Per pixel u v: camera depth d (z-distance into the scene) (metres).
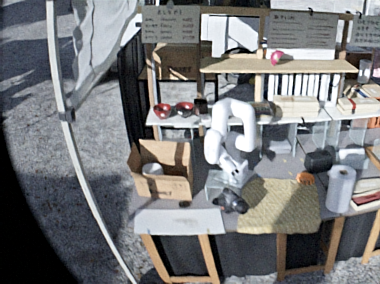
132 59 1.745
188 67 1.819
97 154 2.258
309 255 1.608
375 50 3.310
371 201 1.577
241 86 4.584
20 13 7.190
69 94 3.147
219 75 4.887
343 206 1.463
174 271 1.294
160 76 1.763
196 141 1.888
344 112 1.996
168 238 1.235
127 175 2.168
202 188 1.464
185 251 1.292
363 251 1.799
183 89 4.135
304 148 2.044
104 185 1.913
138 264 1.332
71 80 3.538
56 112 2.617
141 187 1.247
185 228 1.149
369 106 2.058
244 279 1.515
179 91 4.038
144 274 1.276
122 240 1.468
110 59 1.180
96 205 0.862
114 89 3.649
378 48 8.291
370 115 2.043
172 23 1.581
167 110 1.546
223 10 1.679
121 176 2.111
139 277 1.233
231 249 1.395
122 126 2.879
